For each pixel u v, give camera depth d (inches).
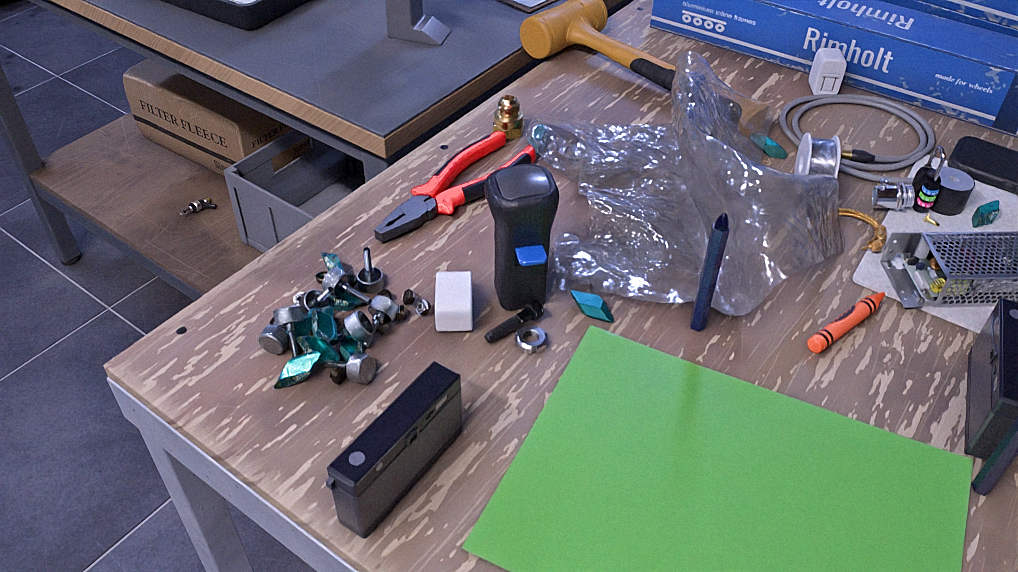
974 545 22.23
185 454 26.01
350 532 22.35
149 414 26.00
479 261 30.21
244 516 57.66
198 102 65.16
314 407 25.36
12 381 65.93
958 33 37.37
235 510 57.98
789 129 36.22
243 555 34.97
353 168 68.49
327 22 42.59
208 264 61.03
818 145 31.91
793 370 26.67
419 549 22.02
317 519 22.62
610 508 22.93
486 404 25.54
